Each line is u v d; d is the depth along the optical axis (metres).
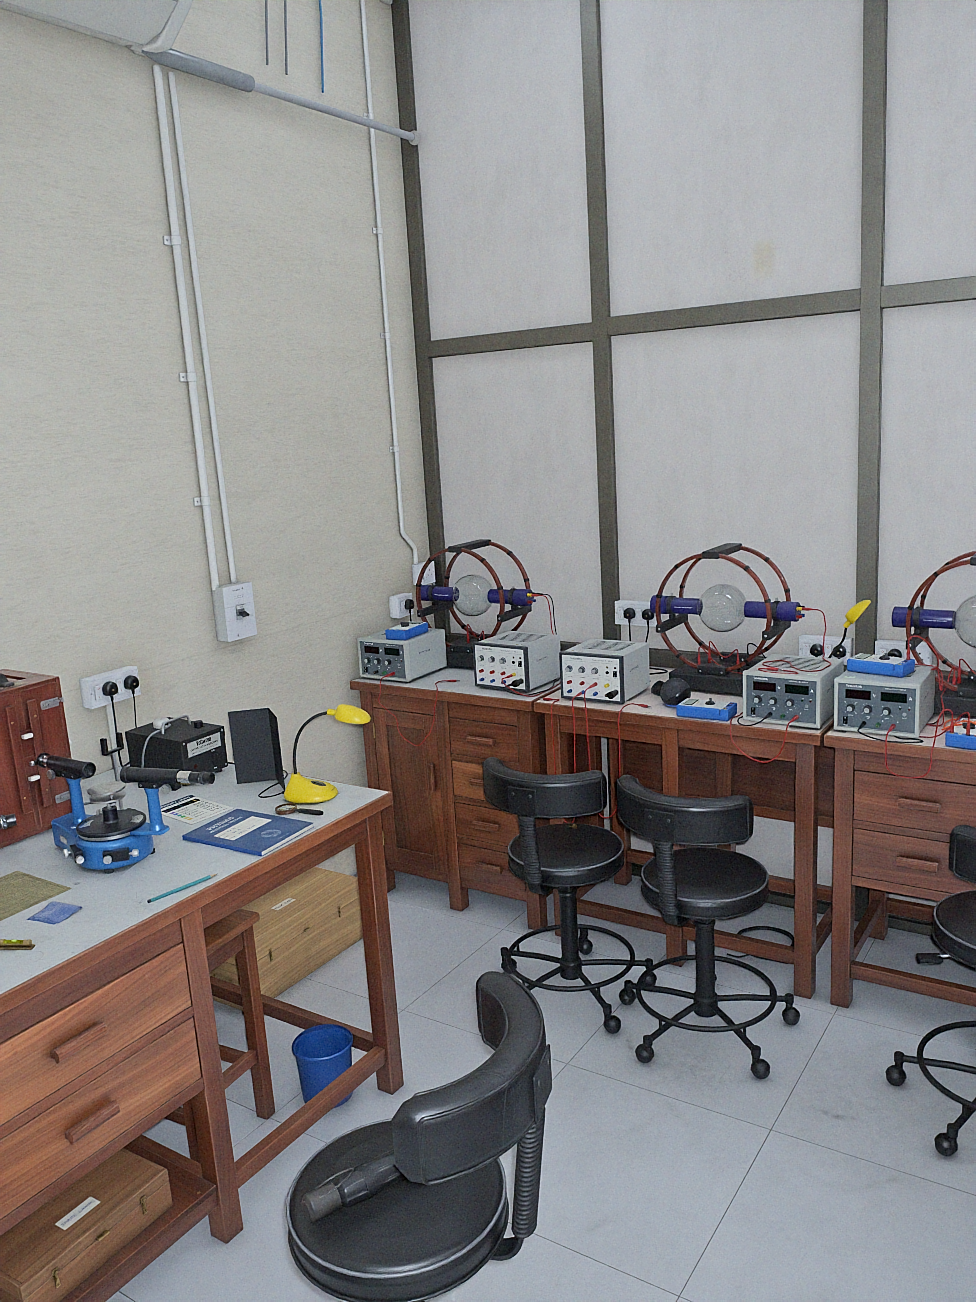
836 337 3.334
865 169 3.158
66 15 2.718
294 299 3.617
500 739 3.672
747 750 3.169
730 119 3.368
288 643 3.713
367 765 4.052
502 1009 1.662
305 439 3.713
